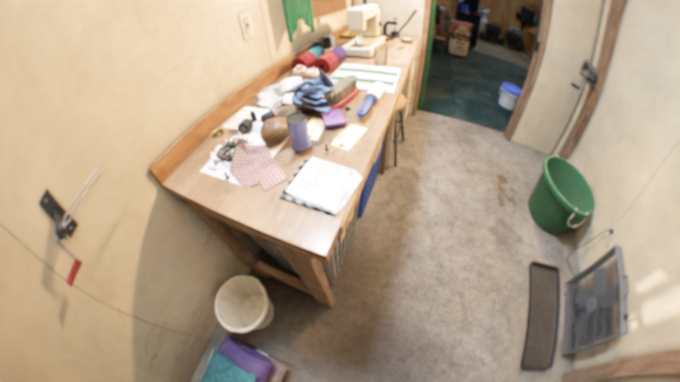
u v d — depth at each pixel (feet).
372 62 3.431
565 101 3.909
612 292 1.385
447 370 2.611
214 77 2.196
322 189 1.661
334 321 3.344
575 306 2.565
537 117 4.833
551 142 5.056
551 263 3.366
